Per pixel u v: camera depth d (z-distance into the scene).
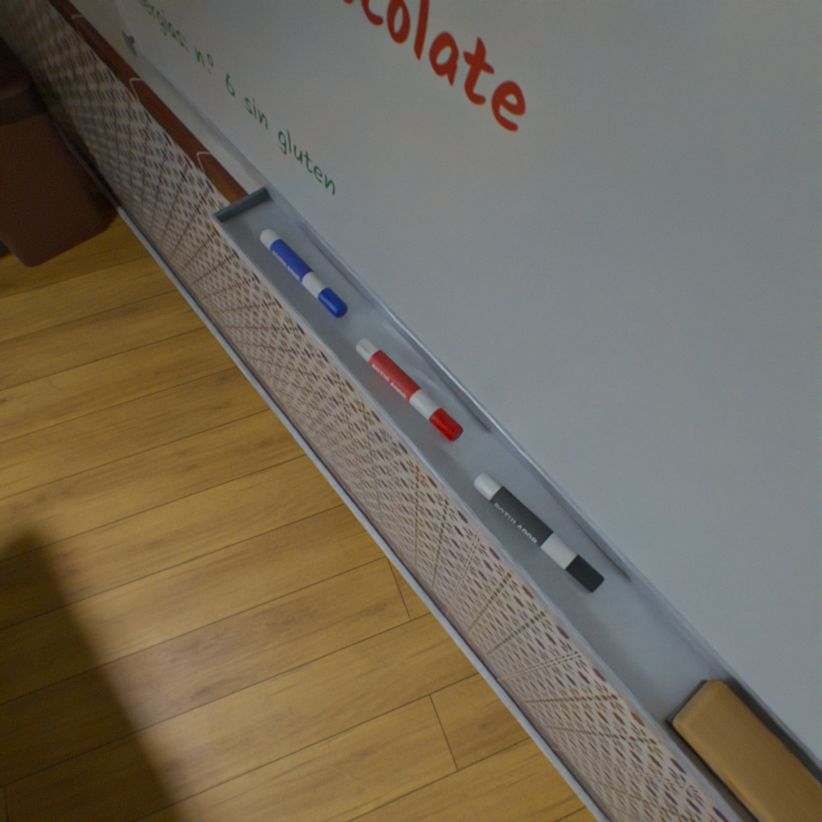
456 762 1.442
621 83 0.229
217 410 1.842
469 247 0.392
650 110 0.226
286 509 1.711
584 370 0.368
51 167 1.847
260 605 1.594
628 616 0.471
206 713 1.477
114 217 2.174
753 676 0.418
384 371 0.547
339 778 1.422
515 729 1.476
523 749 1.457
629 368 0.330
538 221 0.319
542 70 0.257
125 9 0.694
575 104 0.253
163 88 0.812
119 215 2.179
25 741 1.441
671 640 0.464
